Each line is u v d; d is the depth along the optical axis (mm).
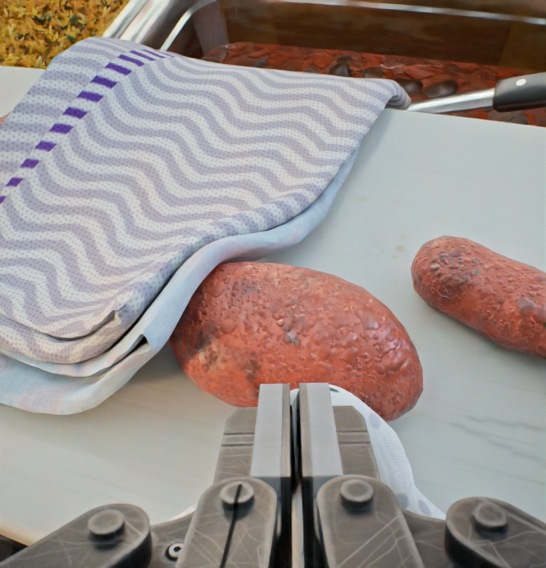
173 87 271
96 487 180
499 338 180
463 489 168
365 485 86
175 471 180
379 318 165
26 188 240
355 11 416
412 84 405
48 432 192
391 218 229
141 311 164
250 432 114
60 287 214
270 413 113
